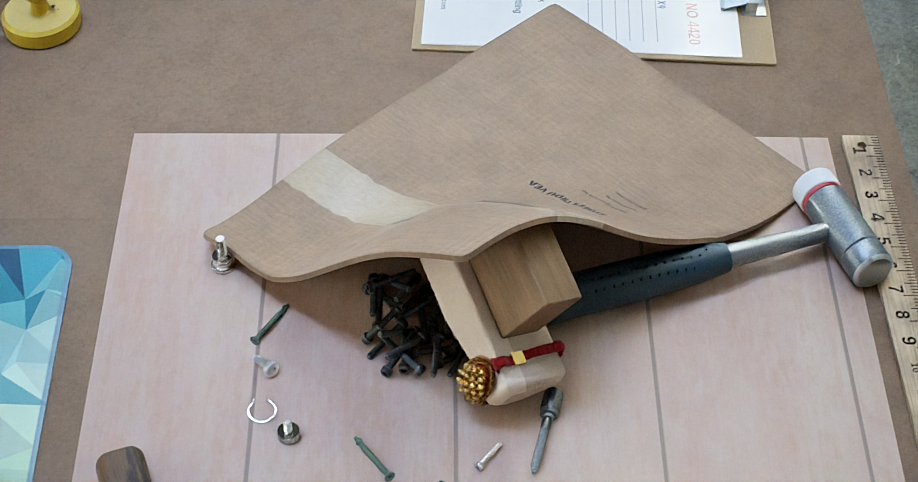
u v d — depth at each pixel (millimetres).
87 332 1236
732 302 1262
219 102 1411
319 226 1300
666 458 1163
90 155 1366
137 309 1251
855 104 1419
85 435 1170
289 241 1288
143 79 1431
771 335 1240
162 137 1380
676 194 1331
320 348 1227
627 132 1383
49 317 1243
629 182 1342
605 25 1480
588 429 1179
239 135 1383
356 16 1492
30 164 1358
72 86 1424
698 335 1240
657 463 1160
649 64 1451
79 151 1369
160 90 1421
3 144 1374
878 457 1164
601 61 1441
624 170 1351
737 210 1316
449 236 1119
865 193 1338
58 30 1451
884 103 1421
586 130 1382
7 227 1309
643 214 1304
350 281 1273
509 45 1453
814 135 1392
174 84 1427
